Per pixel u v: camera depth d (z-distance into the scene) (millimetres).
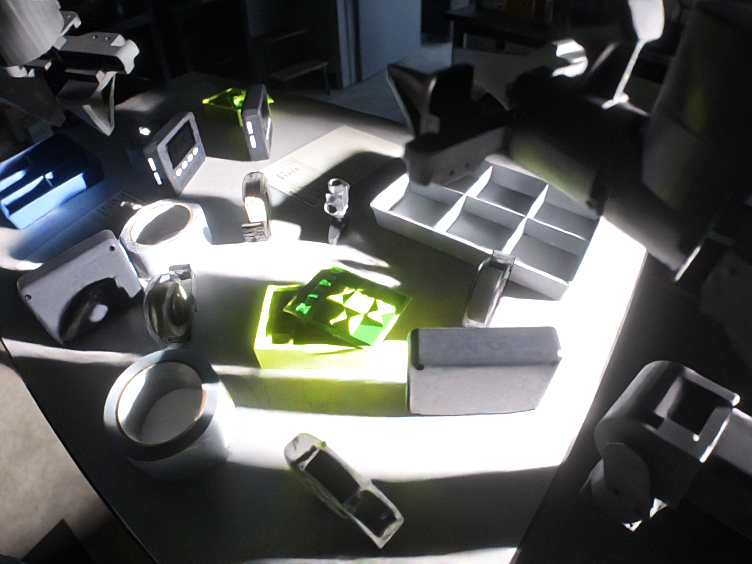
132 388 350
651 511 243
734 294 149
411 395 351
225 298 478
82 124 848
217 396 342
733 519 204
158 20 1840
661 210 170
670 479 228
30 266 516
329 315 410
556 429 369
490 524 313
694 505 1055
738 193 153
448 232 549
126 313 460
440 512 321
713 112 131
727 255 145
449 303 473
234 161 688
